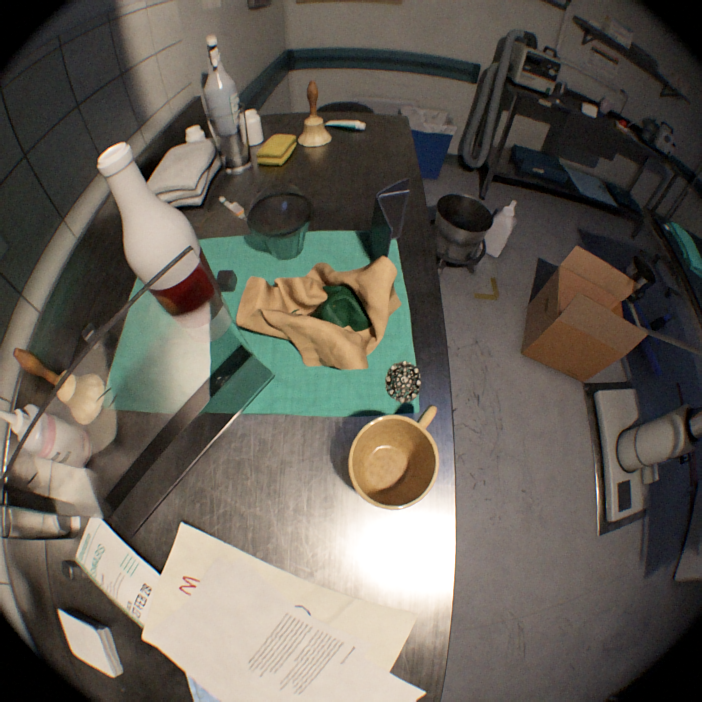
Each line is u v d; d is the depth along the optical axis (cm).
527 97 122.4
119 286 46.4
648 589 78.0
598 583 88.7
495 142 193.8
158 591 24.7
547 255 177.0
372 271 36.7
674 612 57.6
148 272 27.2
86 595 22.6
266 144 61.3
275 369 40.3
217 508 32.1
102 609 22.2
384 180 59.3
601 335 107.1
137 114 45.7
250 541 30.6
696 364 143.6
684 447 72.0
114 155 17.8
